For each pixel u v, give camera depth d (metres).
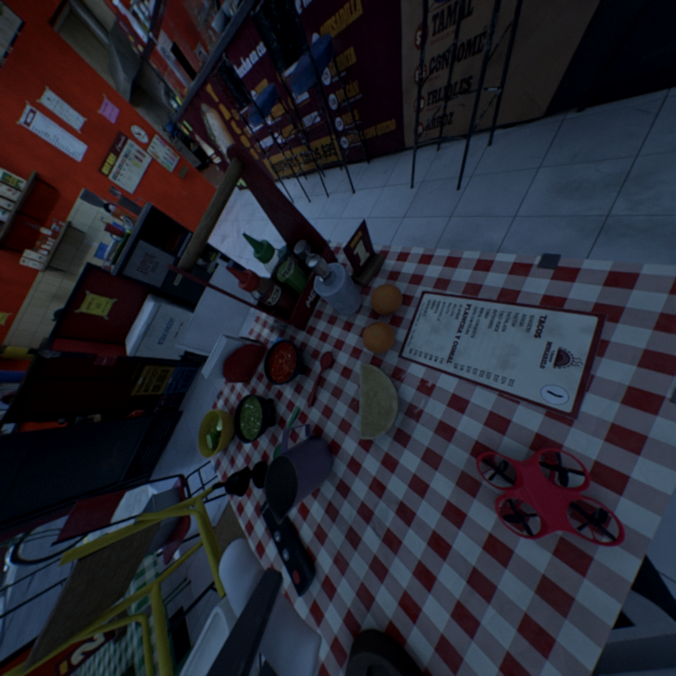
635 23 0.639
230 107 1.695
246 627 0.111
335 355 0.359
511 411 0.212
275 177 2.307
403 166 1.341
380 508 0.252
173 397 2.003
